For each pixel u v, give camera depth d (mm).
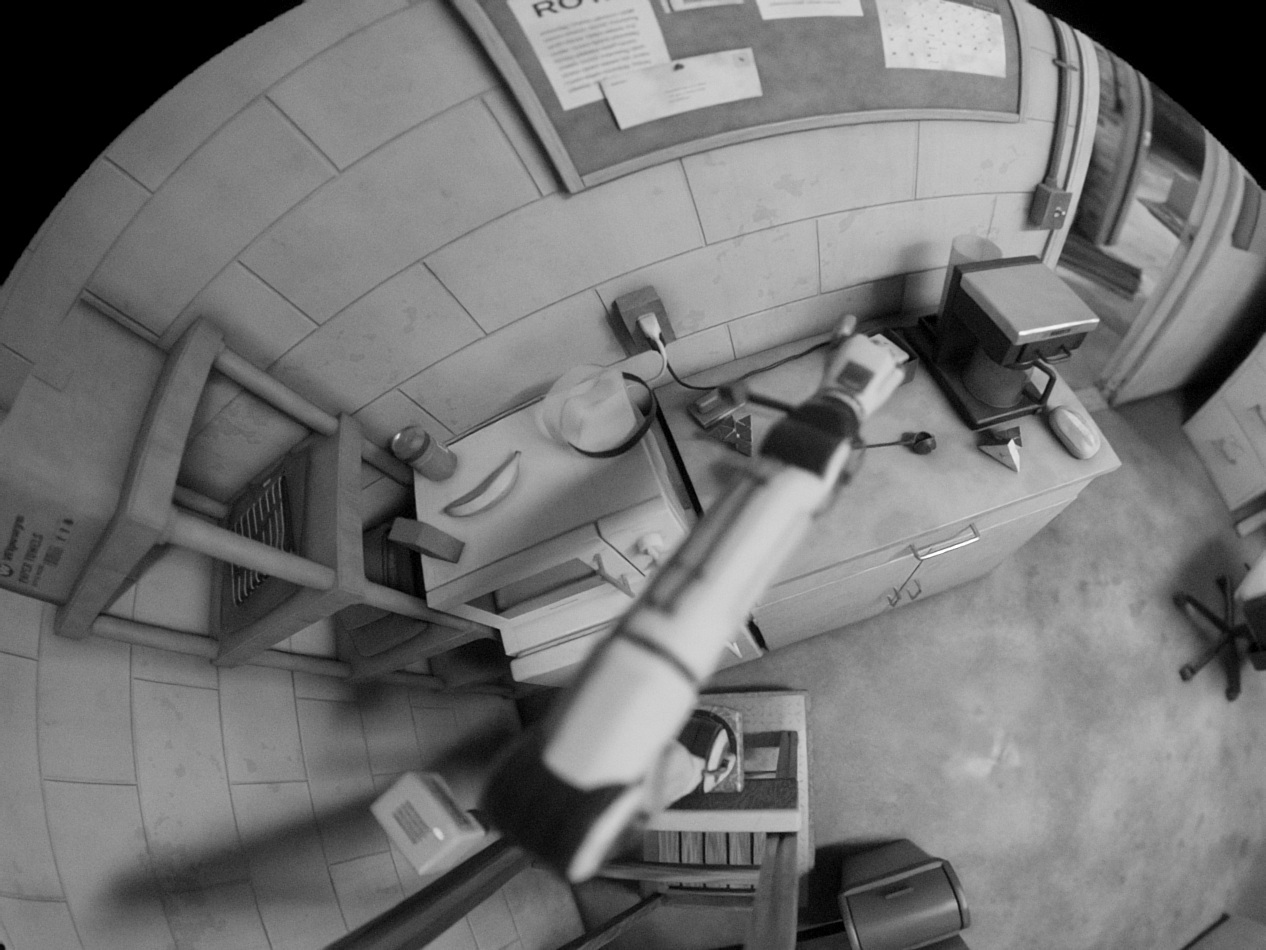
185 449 671
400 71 254
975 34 206
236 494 837
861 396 468
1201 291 767
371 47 194
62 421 268
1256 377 837
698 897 1434
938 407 853
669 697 326
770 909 495
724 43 307
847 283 819
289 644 987
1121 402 1530
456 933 1087
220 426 673
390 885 977
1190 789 1172
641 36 286
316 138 299
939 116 409
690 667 336
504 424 844
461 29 219
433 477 825
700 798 805
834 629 1687
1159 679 1313
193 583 762
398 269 561
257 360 592
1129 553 1436
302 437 803
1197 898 1025
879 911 1046
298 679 980
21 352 214
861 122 440
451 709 1518
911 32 245
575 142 439
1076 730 1381
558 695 1888
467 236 551
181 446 423
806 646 1699
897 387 883
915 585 1343
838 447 420
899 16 216
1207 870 1044
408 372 768
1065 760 1371
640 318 763
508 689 1793
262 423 721
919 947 1049
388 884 973
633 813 329
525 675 1016
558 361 869
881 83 364
